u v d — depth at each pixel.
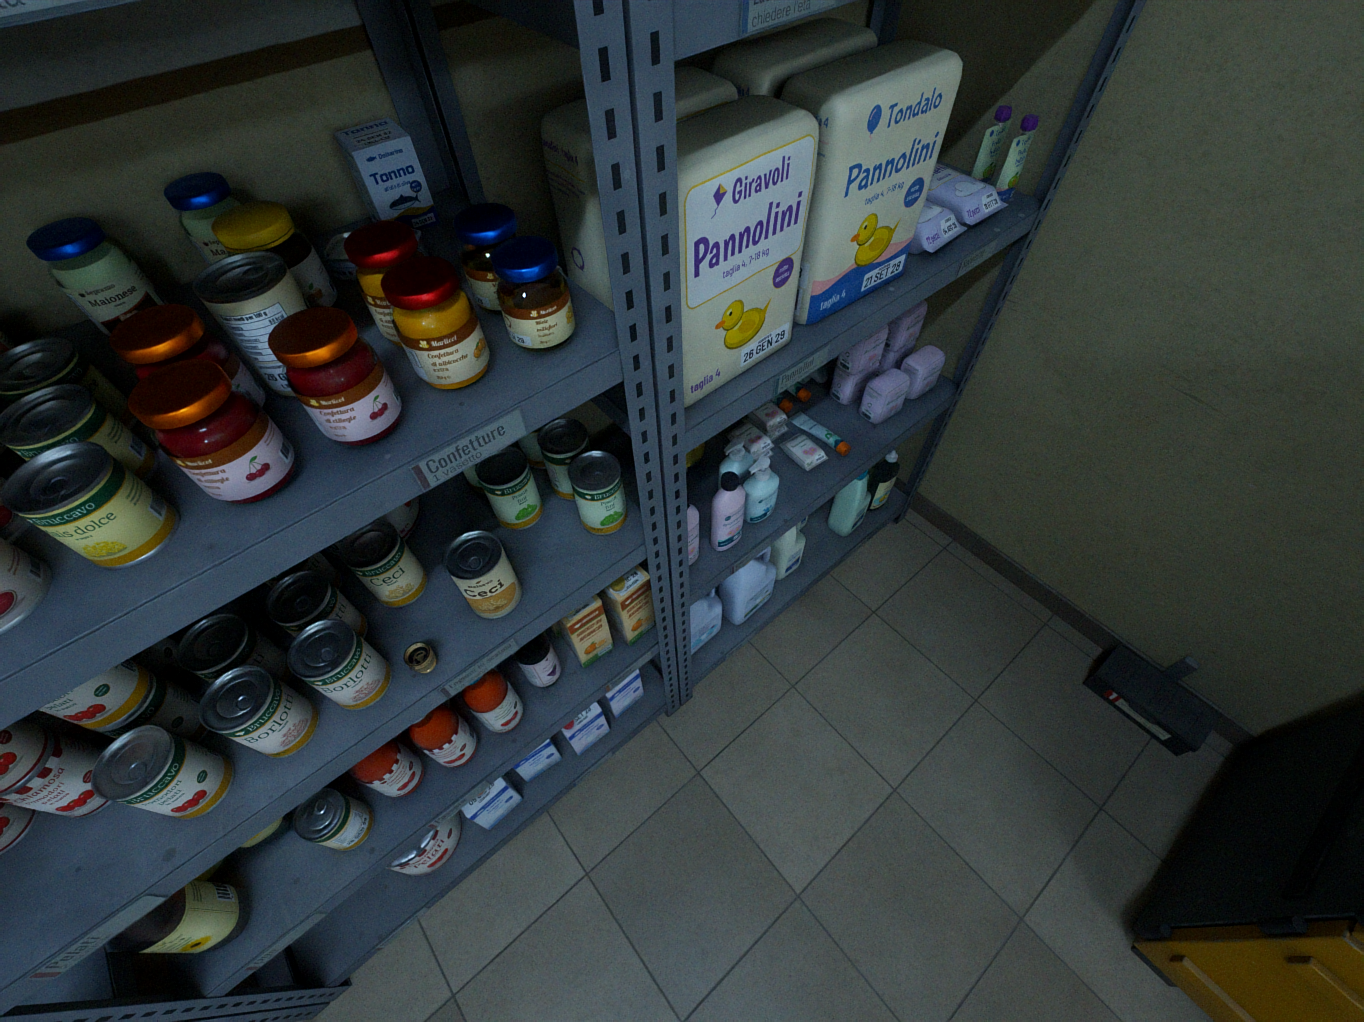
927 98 0.744
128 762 0.626
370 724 0.749
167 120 0.629
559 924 1.295
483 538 0.783
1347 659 1.180
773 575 1.526
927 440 1.654
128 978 0.844
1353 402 0.971
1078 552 1.532
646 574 1.058
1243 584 1.258
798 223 0.729
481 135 0.837
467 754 1.031
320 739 0.739
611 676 1.148
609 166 0.474
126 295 0.602
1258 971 0.959
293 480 0.518
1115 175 1.055
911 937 1.263
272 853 0.986
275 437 0.490
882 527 1.805
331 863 0.974
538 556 0.890
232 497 0.485
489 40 0.773
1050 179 1.087
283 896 0.949
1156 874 1.317
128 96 0.601
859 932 1.271
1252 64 0.862
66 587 0.460
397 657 0.801
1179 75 0.926
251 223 0.570
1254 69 0.863
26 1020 0.648
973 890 1.309
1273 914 0.930
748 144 0.615
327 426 0.510
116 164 0.624
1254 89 0.873
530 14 0.505
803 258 0.833
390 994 1.233
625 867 1.355
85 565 0.471
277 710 0.678
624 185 0.494
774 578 1.550
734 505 1.094
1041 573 1.663
